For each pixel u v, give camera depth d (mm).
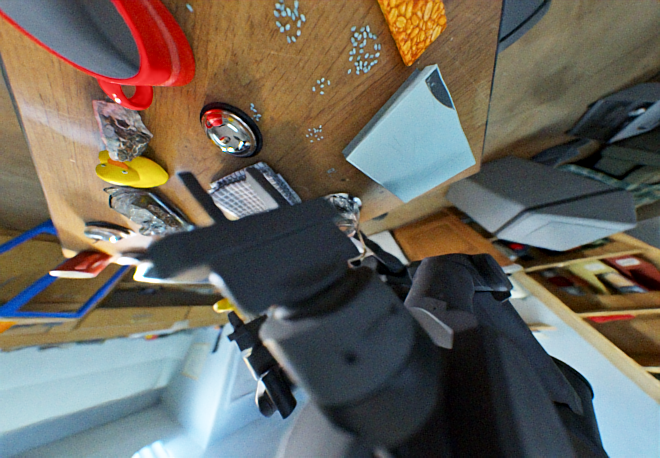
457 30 164
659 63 668
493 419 61
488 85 210
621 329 938
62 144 219
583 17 530
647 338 882
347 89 198
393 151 242
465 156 265
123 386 2529
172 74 144
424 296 162
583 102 779
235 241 71
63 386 2204
